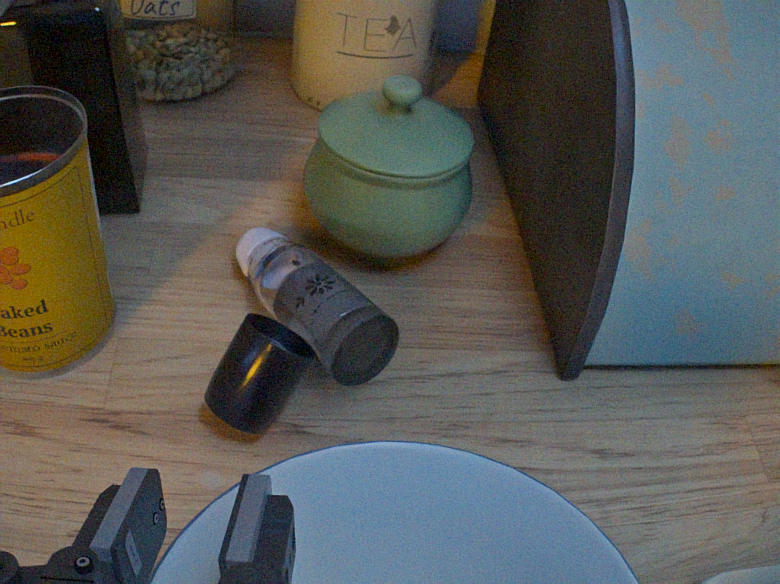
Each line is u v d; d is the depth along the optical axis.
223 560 0.148
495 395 0.333
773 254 0.313
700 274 0.314
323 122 0.352
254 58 0.536
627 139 0.288
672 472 0.310
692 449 0.320
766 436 0.328
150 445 0.293
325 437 0.307
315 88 0.478
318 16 0.442
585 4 0.314
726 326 0.332
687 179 0.298
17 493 0.267
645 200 0.299
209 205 0.406
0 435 0.284
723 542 0.284
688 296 0.320
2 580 0.131
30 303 0.277
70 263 0.281
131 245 0.377
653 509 0.295
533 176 0.392
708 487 0.305
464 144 0.351
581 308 0.320
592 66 0.309
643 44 0.293
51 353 0.301
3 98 0.284
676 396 0.343
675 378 0.351
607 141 0.295
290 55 0.544
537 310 0.375
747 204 0.304
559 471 0.306
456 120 0.364
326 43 0.451
